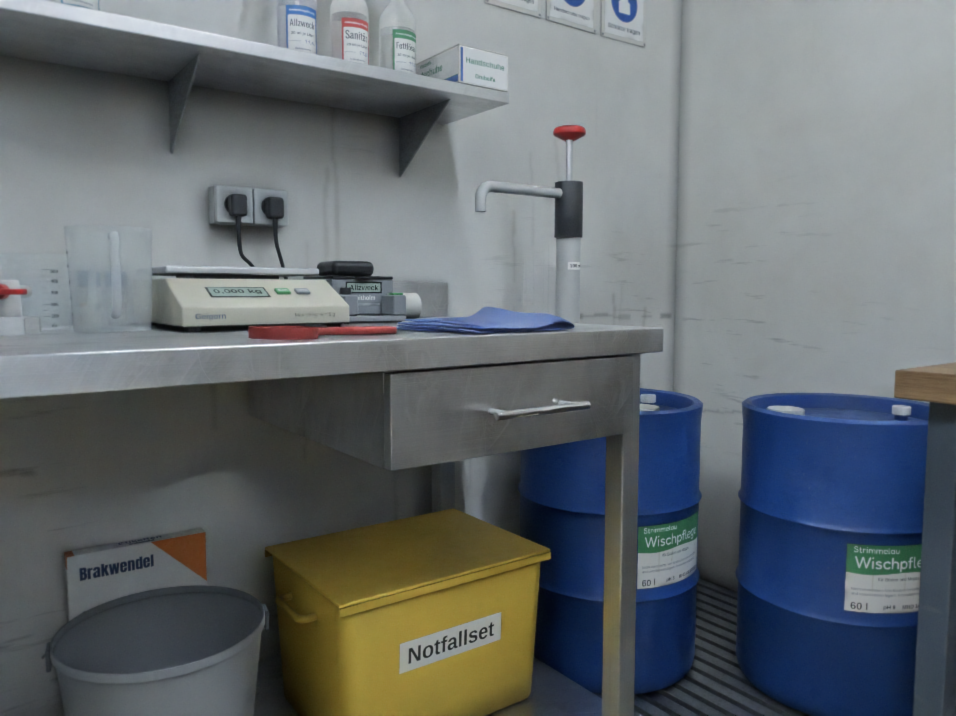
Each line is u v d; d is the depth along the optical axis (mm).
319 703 1197
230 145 1421
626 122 2042
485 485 1842
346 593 1125
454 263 1742
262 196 1413
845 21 1762
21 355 687
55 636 1021
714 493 2132
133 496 1363
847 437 1386
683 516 1548
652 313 2159
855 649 1412
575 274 1556
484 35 1747
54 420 1279
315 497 1576
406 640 1165
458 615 1221
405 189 1651
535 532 1601
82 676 927
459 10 1702
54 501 1288
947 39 1588
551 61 1871
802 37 1850
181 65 1250
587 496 1507
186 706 956
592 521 1508
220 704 992
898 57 1670
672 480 1519
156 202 1351
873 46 1713
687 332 2181
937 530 1038
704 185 2107
